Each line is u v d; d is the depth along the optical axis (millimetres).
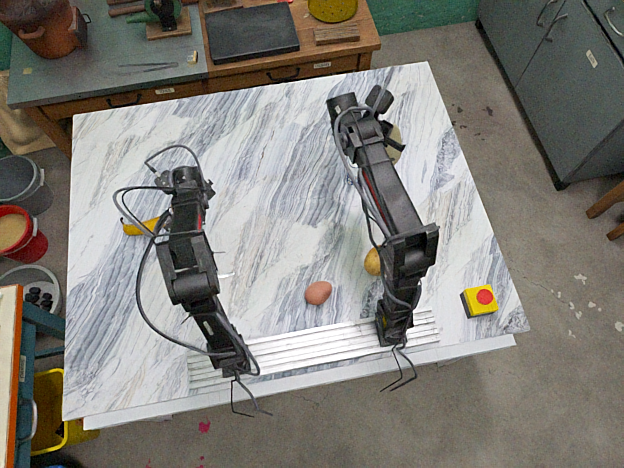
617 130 1738
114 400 1115
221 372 1111
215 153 1409
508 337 1172
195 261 817
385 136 1004
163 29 1874
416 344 1134
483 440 1747
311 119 1459
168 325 1190
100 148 1421
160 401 1113
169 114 1473
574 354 1876
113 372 1142
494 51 2564
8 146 2232
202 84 1921
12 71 1815
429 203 1330
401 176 1369
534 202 2168
